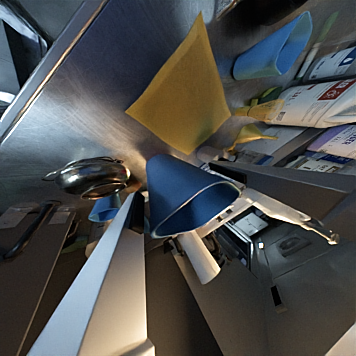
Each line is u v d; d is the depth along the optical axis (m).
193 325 0.456
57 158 0.185
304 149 0.478
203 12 0.143
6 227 0.194
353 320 0.454
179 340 0.395
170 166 0.074
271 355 0.504
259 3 0.150
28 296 0.153
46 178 0.199
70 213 0.282
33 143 0.157
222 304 0.609
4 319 0.132
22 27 0.398
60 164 0.193
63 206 0.263
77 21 0.108
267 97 0.294
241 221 2.564
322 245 0.962
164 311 0.447
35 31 0.391
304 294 0.668
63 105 0.144
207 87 0.214
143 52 0.143
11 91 0.436
